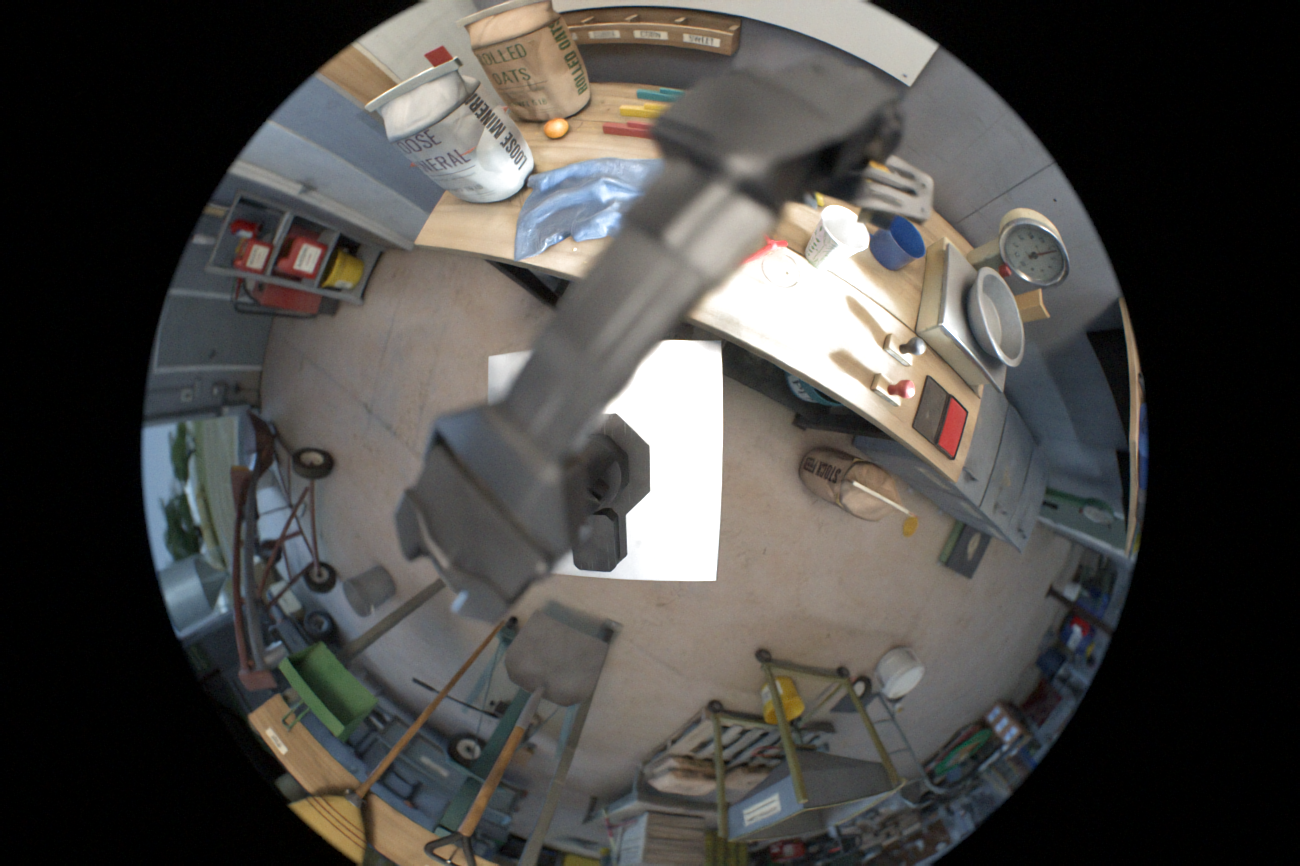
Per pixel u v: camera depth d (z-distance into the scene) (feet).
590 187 1.274
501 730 2.963
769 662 4.804
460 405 4.777
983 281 0.791
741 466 4.437
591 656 3.751
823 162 0.275
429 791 6.321
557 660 3.508
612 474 1.675
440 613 5.479
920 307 1.257
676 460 1.903
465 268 4.476
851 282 1.327
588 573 2.058
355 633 6.414
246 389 5.167
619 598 4.893
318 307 4.193
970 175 0.570
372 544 5.525
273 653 1.672
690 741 4.824
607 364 0.376
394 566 5.495
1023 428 1.907
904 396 1.175
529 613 5.144
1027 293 0.805
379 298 4.741
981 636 4.191
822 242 1.097
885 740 4.920
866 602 4.473
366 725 7.298
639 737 5.416
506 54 0.547
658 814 4.163
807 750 2.958
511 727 3.100
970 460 2.112
